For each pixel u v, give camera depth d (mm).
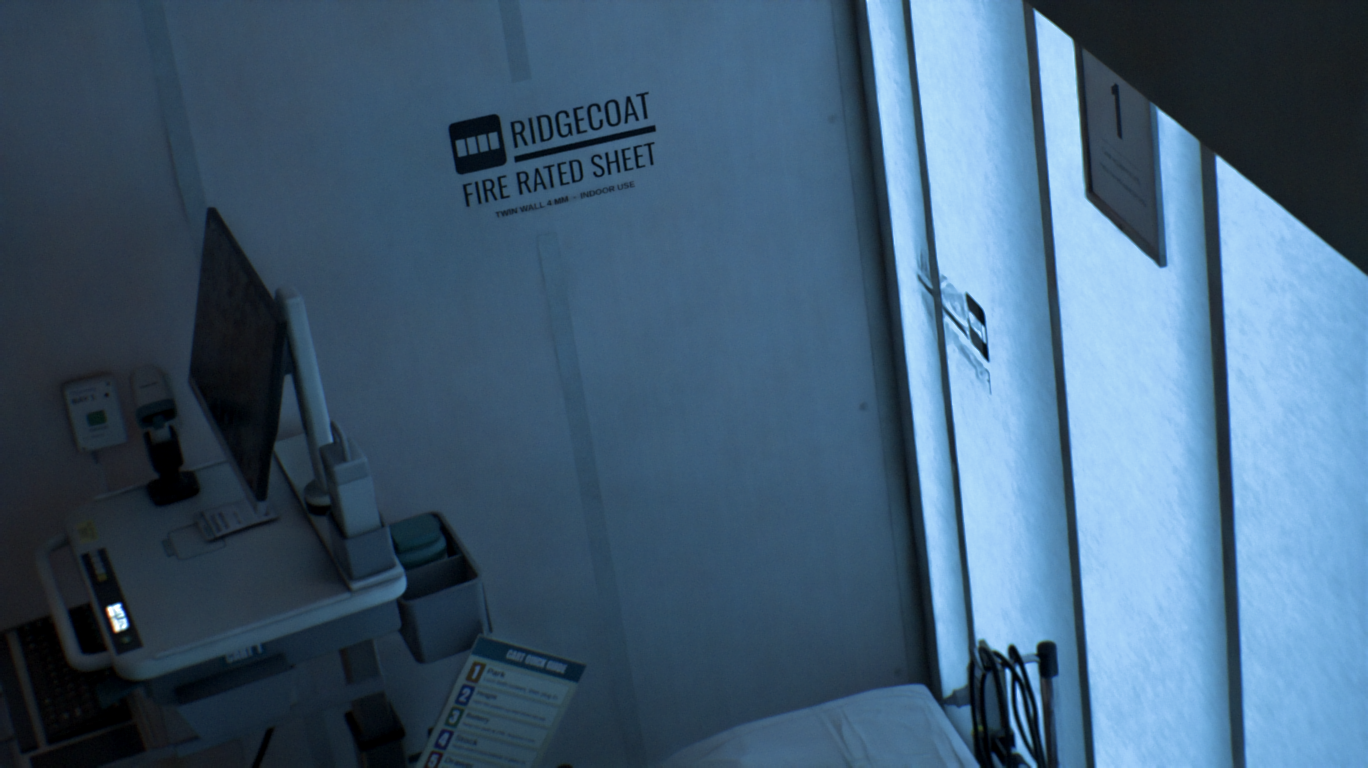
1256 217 2901
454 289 4412
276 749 4620
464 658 4664
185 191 4220
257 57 4179
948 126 4047
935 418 4512
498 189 4372
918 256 4392
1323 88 714
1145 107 3128
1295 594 3021
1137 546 3564
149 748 3869
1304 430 2893
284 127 4232
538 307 4466
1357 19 683
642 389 4576
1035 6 944
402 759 4275
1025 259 3796
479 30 4267
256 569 3985
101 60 4109
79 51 4094
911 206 4367
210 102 4182
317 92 4228
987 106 3824
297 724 4614
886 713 3873
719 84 4419
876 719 3857
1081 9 896
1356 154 702
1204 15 787
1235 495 3146
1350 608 2866
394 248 4357
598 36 4329
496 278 4426
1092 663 3889
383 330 4402
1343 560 2859
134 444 4347
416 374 4447
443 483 4532
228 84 4181
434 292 4404
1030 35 3544
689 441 4638
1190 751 3519
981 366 4154
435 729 4161
